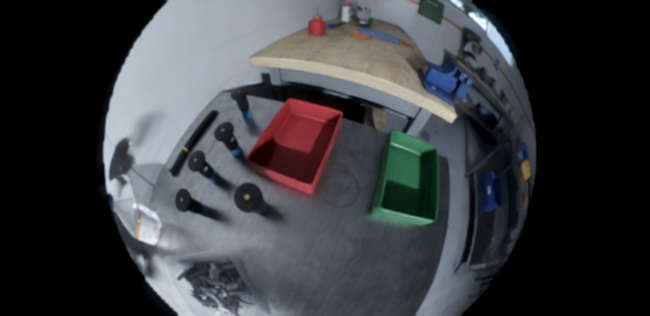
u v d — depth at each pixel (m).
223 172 0.246
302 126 0.302
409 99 0.366
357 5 1.286
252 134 0.292
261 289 0.146
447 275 0.634
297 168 0.255
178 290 0.077
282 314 0.121
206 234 0.182
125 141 0.089
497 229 0.687
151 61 0.097
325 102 1.254
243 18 0.290
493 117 1.292
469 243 0.762
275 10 0.386
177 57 0.172
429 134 1.476
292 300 0.141
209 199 0.216
